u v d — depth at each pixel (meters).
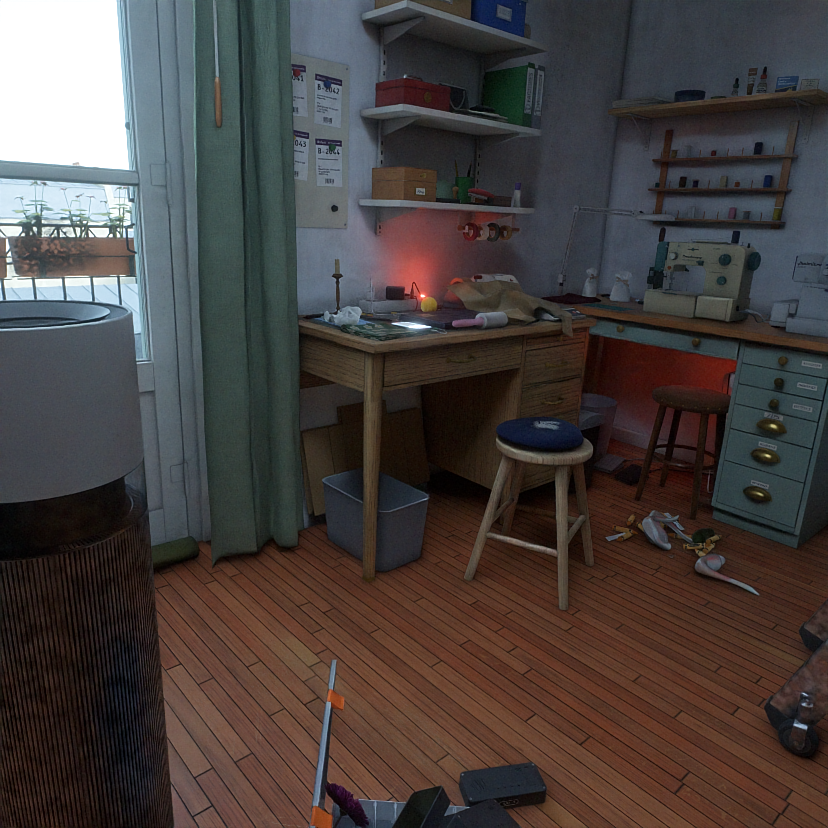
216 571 2.058
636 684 1.632
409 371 1.928
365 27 2.188
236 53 1.684
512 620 1.872
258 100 1.768
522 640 1.784
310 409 2.335
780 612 1.969
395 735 1.438
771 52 2.676
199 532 2.232
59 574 0.757
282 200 1.845
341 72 2.163
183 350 2.043
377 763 1.362
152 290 1.939
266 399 2.060
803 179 2.662
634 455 3.270
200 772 1.321
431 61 2.398
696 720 1.520
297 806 1.255
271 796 1.274
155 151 1.853
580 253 3.270
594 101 3.062
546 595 2.006
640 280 3.263
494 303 2.427
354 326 1.967
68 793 0.835
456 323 2.031
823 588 2.113
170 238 1.941
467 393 2.486
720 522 2.560
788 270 2.756
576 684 1.622
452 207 2.314
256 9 1.704
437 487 2.777
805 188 2.661
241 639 1.737
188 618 1.817
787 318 2.340
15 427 0.696
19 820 0.838
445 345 2.001
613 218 3.320
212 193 1.769
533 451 1.915
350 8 2.136
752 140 2.781
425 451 2.678
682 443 3.231
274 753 1.376
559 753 1.408
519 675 1.646
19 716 0.792
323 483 2.218
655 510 2.418
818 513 2.437
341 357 1.939
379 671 1.639
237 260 1.823
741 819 1.268
